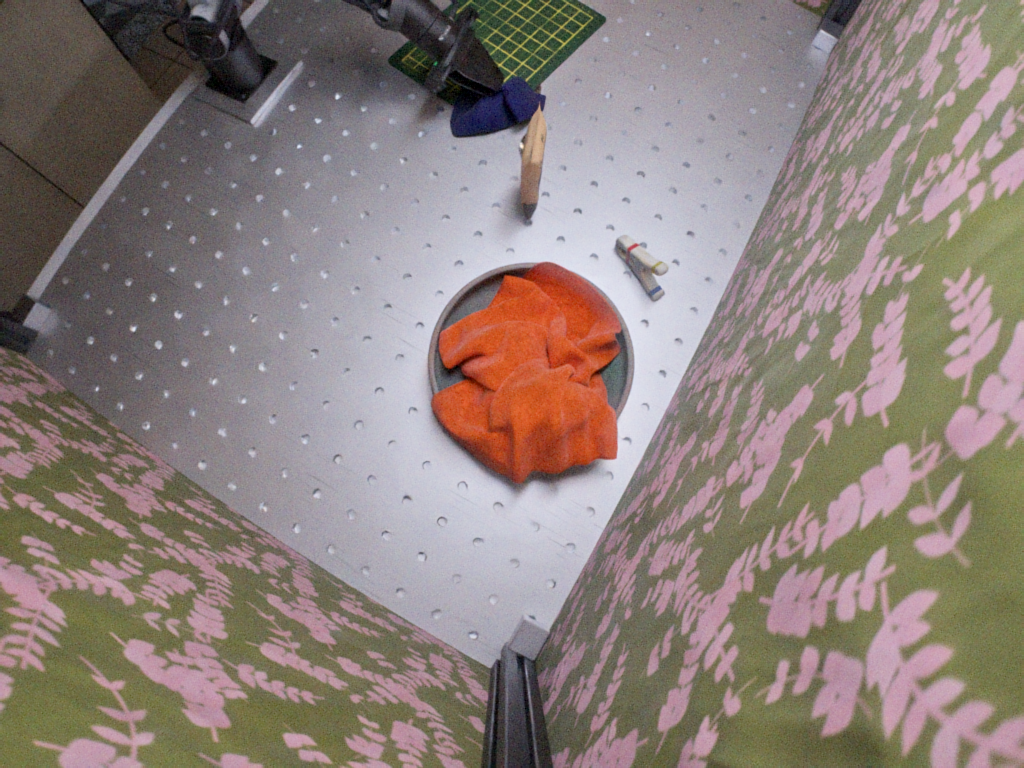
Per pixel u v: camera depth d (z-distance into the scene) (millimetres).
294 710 350
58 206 1486
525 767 380
